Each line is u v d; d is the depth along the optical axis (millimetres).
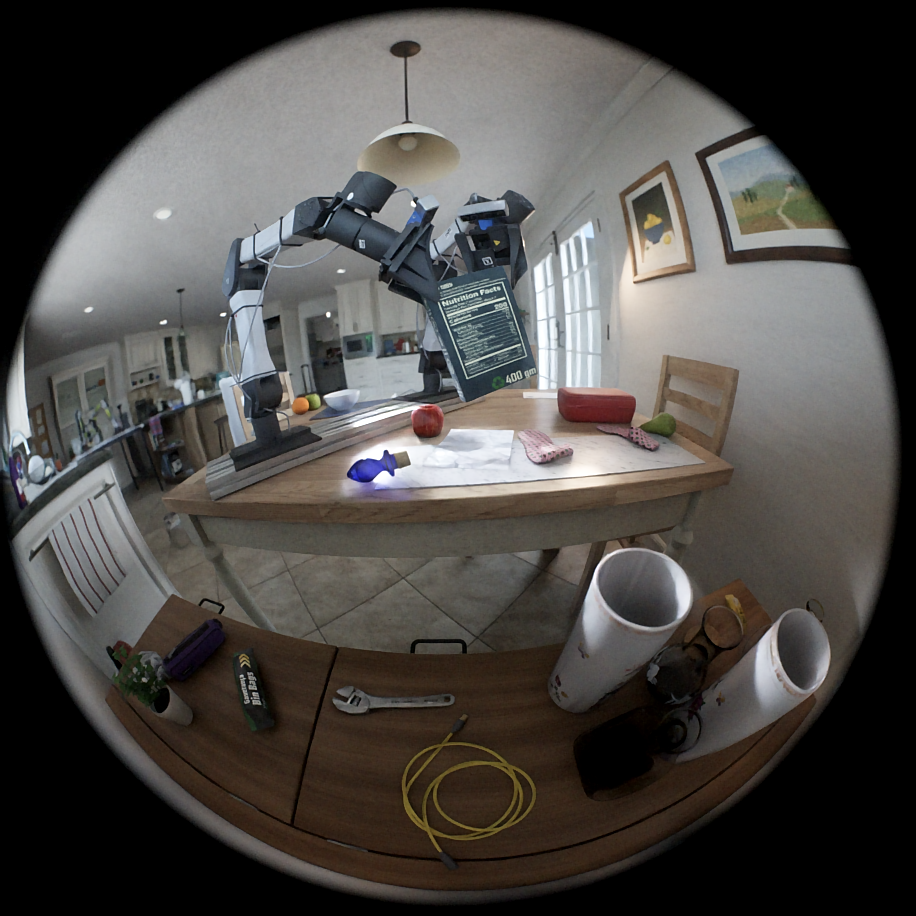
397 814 131
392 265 298
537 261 2390
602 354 1541
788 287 216
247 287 385
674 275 719
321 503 383
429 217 305
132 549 527
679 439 505
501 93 444
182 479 2265
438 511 383
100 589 278
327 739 242
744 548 524
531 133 773
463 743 251
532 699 315
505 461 467
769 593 360
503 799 155
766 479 454
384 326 4759
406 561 1279
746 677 92
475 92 451
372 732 269
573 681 253
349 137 728
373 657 411
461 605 1014
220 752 138
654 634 165
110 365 1734
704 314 632
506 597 1030
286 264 2531
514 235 368
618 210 883
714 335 613
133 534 547
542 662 380
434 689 352
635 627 174
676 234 591
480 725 283
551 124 649
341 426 645
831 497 182
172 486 2222
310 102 337
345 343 4617
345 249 2604
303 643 423
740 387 543
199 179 484
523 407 828
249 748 176
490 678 365
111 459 1783
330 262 2929
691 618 361
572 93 338
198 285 1951
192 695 220
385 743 252
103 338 1320
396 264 299
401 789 176
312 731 253
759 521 472
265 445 495
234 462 443
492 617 944
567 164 1036
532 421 684
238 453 462
